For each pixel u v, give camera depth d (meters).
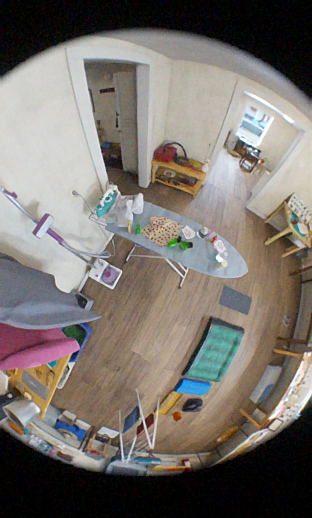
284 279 1.708
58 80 0.184
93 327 1.521
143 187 2.312
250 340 1.392
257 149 2.543
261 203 1.918
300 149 0.609
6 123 0.179
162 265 1.820
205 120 1.220
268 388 0.803
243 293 1.665
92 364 1.327
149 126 1.216
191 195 2.268
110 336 1.488
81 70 0.197
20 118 0.221
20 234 0.596
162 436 0.737
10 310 0.228
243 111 1.848
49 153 0.515
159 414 1.000
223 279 1.748
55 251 0.979
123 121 1.391
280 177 1.243
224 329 1.436
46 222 0.532
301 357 0.599
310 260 1.505
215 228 2.035
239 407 0.863
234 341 1.377
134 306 1.633
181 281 1.745
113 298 1.663
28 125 0.287
